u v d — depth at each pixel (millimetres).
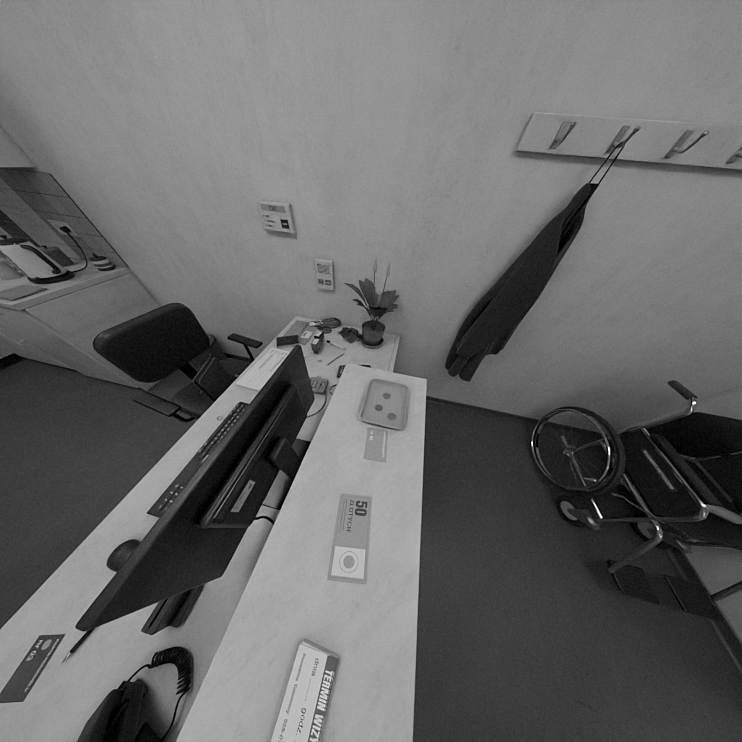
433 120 641
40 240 1395
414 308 1164
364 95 634
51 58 723
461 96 597
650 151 587
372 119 667
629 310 928
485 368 1397
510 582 1055
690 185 628
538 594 1032
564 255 828
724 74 492
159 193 993
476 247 874
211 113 740
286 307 1374
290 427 566
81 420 1498
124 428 1478
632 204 683
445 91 596
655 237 731
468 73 566
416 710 789
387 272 878
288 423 546
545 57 525
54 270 1163
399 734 246
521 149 636
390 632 299
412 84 600
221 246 1136
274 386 476
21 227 1342
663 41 479
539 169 670
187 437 770
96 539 558
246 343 1262
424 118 642
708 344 964
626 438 1062
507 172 690
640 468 981
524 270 808
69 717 386
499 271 924
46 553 1015
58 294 1156
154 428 1494
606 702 829
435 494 1317
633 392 1275
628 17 468
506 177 700
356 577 336
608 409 1435
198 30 610
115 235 1236
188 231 1111
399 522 392
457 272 967
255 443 424
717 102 520
